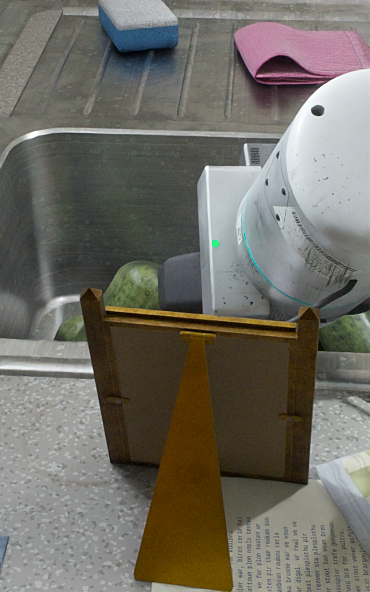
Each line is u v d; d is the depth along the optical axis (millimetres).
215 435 571
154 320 511
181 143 990
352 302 627
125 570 543
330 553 552
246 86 1094
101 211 1028
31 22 1247
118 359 534
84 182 1015
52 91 1081
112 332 518
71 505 582
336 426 638
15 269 973
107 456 615
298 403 539
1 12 1269
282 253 582
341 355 693
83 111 1041
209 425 514
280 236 570
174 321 510
